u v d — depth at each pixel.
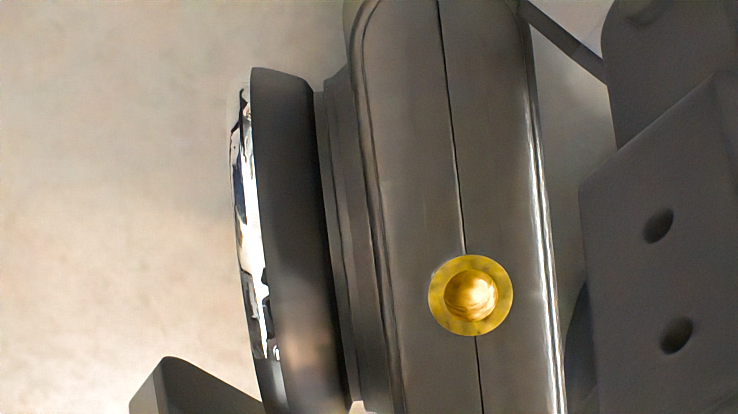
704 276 0.075
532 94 0.129
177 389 0.152
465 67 0.127
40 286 0.186
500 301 0.132
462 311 0.135
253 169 0.138
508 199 0.130
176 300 0.187
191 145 0.183
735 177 0.077
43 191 0.183
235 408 0.158
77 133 0.182
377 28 0.126
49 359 0.188
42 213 0.184
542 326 0.133
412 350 0.133
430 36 0.126
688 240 0.078
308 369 0.141
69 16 0.178
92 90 0.181
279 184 0.138
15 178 0.183
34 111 0.181
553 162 0.185
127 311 0.187
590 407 0.089
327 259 0.139
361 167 0.139
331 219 0.140
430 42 0.126
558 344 0.135
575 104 0.183
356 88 0.129
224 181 0.184
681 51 0.099
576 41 0.115
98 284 0.186
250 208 0.137
